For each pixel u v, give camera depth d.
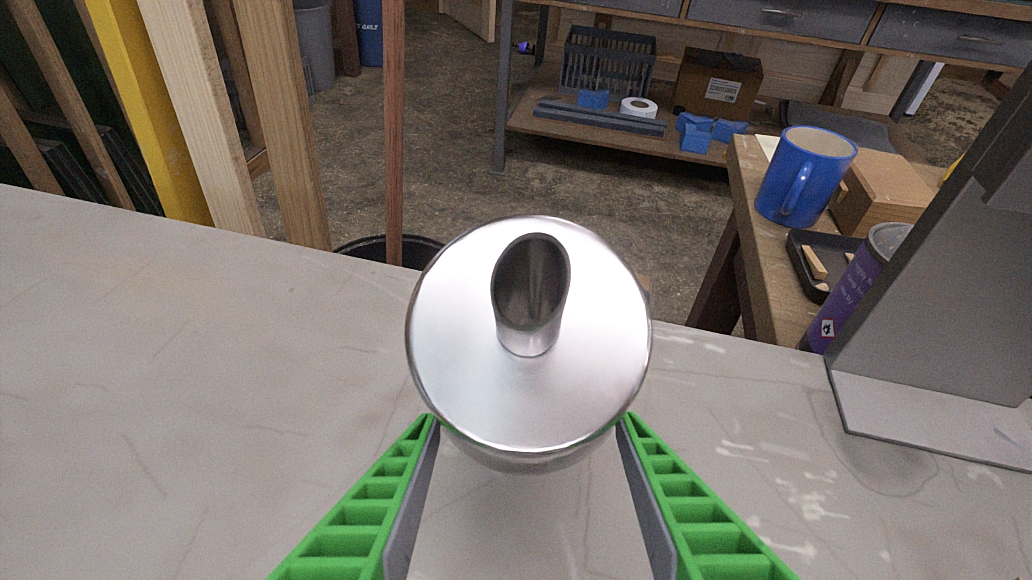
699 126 2.096
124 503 0.256
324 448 0.286
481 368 0.118
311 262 0.402
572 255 0.126
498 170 2.218
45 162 1.272
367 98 2.698
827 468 0.303
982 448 0.316
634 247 1.902
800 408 0.334
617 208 2.094
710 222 2.072
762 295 0.543
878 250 0.374
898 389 0.346
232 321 0.350
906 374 0.345
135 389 0.305
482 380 0.118
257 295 0.370
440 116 2.607
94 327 0.337
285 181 0.542
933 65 2.946
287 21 0.447
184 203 0.527
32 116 1.441
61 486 0.259
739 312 0.923
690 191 2.245
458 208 2.000
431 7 3.998
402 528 0.104
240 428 0.291
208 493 0.263
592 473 0.288
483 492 0.275
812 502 0.286
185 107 0.461
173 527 0.249
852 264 0.403
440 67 3.123
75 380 0.306
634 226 2.006
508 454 0.113
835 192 0.640
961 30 1.571
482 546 0.254
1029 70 0.222
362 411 0.306
